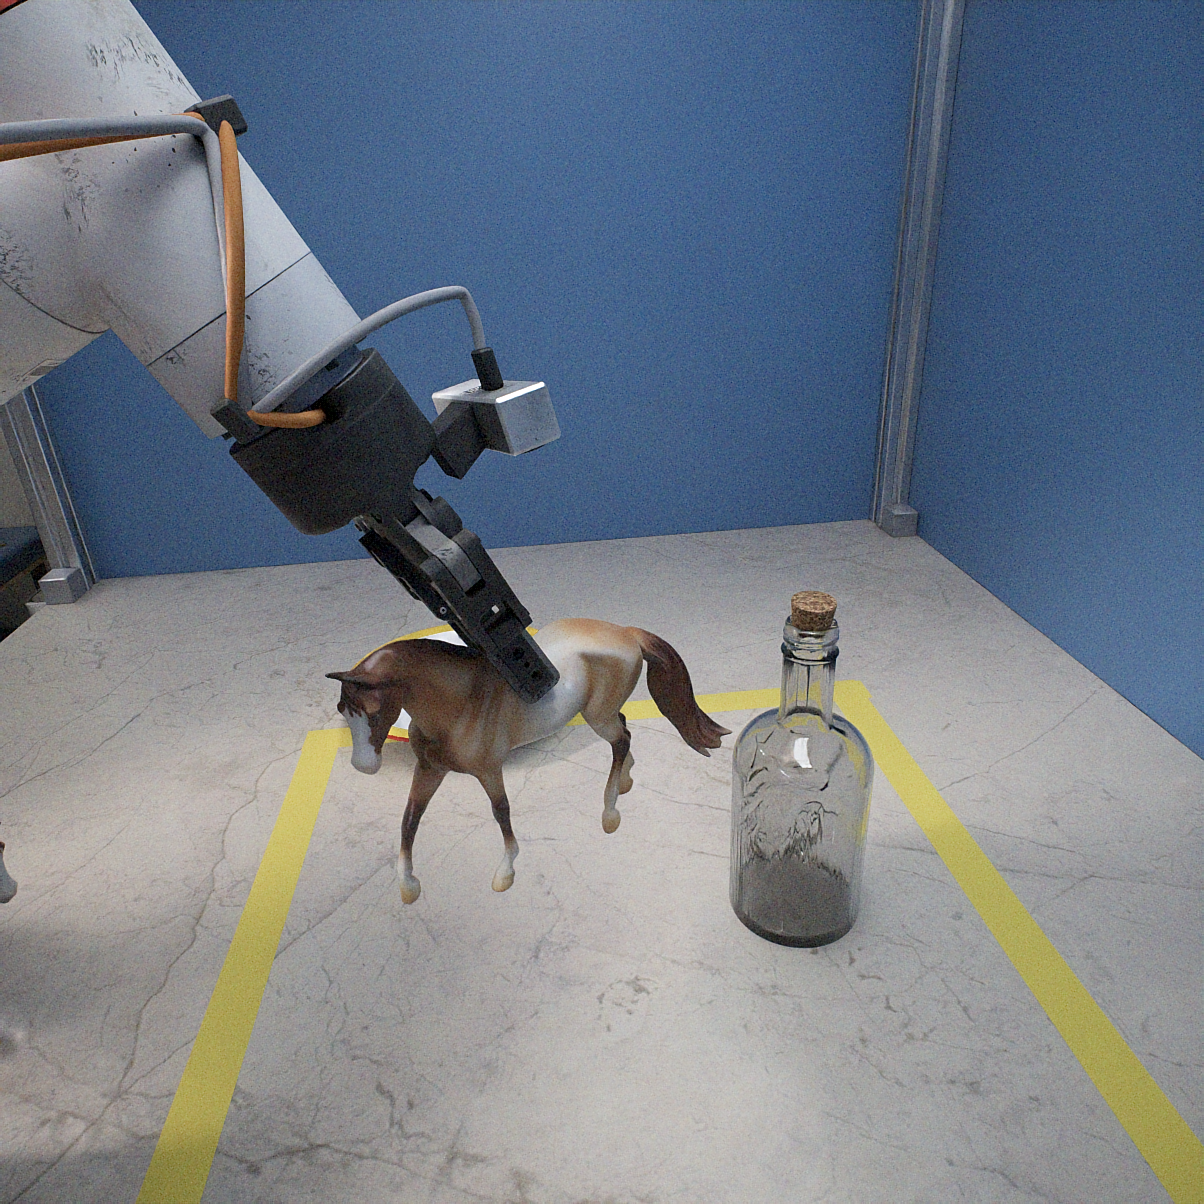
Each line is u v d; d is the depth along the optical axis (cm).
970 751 72.9
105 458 111.4
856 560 112.4
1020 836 63.1
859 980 52.1
